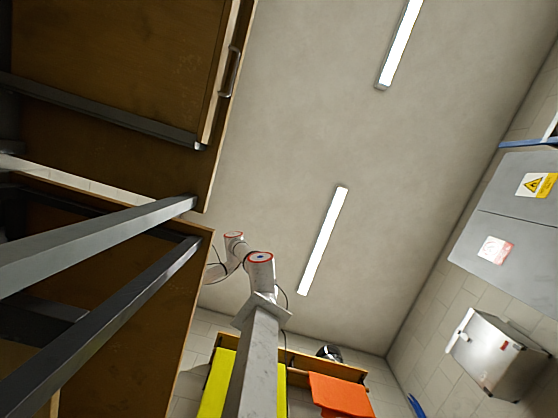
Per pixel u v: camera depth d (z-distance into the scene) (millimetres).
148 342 909
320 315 2638
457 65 1991
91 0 550
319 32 1938
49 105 695
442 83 2027
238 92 2059
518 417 1440
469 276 2042
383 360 2731
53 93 595
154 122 611
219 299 2596
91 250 343
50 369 275
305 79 2028
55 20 561
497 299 1764
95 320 357
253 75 2024
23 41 573
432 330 2243
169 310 871
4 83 590
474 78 2015
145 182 751
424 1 1878
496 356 1423
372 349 2751
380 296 2569
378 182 2250
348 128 2128
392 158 2192
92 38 570
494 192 1589
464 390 1794
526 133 1939
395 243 2409
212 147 722
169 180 749
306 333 2701
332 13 1903
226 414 528
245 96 2067
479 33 1930
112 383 963
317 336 2711
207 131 650
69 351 302
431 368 2128
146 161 734
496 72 2002
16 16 559
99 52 577
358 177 2240
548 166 1317
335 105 2079
